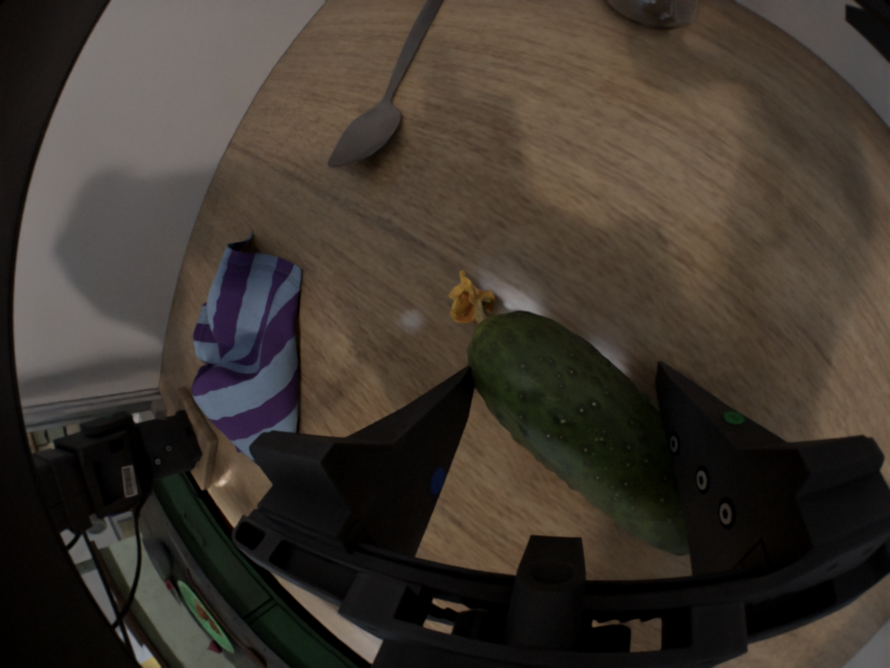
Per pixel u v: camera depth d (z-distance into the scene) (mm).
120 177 163
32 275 118
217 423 172
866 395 69
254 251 219
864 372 70
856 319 73
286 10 174
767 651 76
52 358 164
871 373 67
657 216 120
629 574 128
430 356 166
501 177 147
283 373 182
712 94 97
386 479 79
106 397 246
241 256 182
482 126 148
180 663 484
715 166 105
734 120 95
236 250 195
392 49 166
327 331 191
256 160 220
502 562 156
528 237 144
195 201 249
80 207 141
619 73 117
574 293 138
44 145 78
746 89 87
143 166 178
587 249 134
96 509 125
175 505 667
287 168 203
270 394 177
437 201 160
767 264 99
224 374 169
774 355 100
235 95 208
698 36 91
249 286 200
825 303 84
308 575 62
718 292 111
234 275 187
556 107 132
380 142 164
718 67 91
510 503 153
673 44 100
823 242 81
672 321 121
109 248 188
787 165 85
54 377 171
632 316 128
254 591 609
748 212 100
